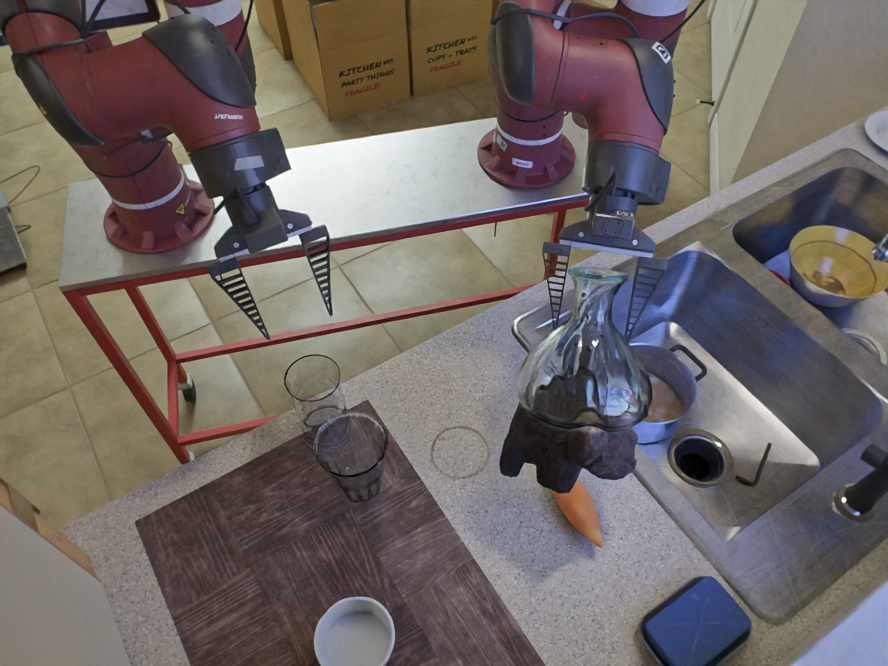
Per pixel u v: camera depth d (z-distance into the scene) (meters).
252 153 0.735
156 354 2.181
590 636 0.833
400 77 2.879
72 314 2.274
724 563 0.882
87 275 1.286
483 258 2.433
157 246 1.317
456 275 2.385
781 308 1.130
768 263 1.450
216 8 0.989
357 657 0.808
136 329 2.239
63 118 0.693
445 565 0.881
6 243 2.392
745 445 1.204
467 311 2.292
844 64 1.859
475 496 0.938
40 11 0.701
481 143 1.504
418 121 2.890
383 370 1.058
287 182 1.441
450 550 0.893
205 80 0.695
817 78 1.942
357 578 0.871
